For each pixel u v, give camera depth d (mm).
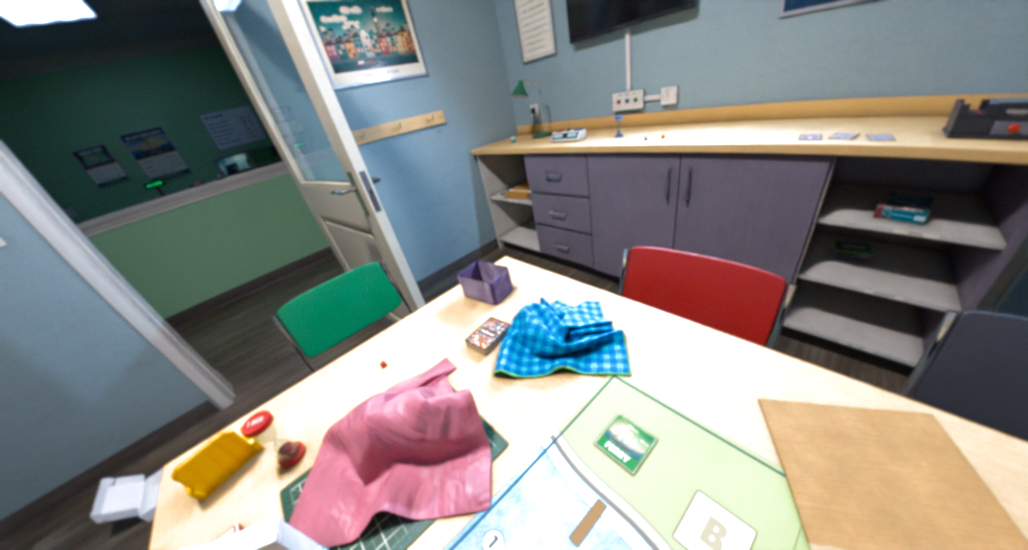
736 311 666
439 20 1891
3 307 1035
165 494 463
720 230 1290
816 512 298
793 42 1169
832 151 892
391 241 1157
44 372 1152
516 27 2077
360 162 1007
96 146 3128
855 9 1000
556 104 2164
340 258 1820
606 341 567
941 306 896
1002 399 416
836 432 360
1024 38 761
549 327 588
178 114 3532
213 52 3581
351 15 1563
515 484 392
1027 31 752
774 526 300
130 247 2368
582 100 2003
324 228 1702
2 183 958
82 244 1175
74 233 1150
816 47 1127
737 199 1184
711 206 1270
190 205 2566
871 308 1246
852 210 1045
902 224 912
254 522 406
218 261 2808
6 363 1070
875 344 1099
